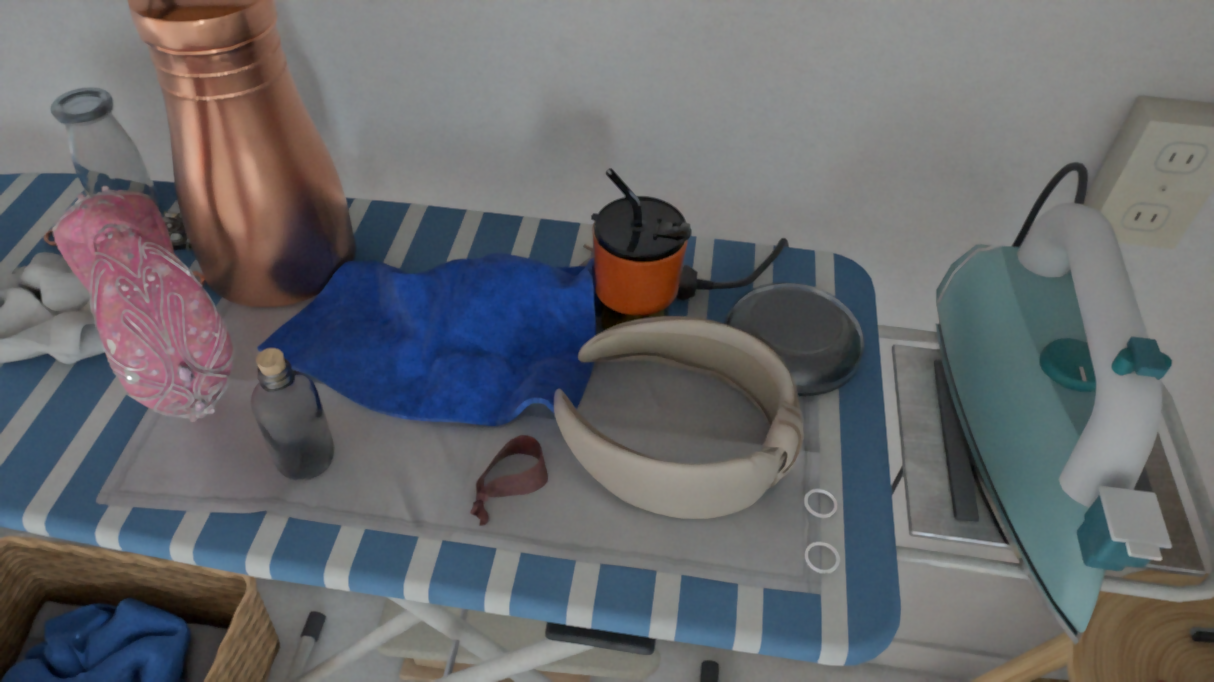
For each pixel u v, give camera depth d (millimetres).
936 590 1265
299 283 687
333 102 816
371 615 1461
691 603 541
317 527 569
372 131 833
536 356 663
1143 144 689
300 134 638
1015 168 761
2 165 935
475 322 651
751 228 849
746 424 632
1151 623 1004
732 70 734
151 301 508
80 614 1342
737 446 615
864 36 697
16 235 748
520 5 721
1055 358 577
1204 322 850
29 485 585
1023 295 626
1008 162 758
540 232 767
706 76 742
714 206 837
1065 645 1076
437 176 860
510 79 771
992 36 682
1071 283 636
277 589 1488
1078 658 973
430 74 780
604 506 584
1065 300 624
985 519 595
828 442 624
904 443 636
